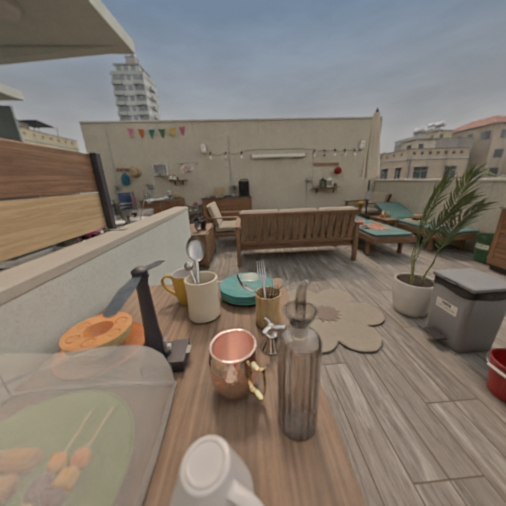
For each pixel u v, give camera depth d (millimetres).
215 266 3139
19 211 601
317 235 3145
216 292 633
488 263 2900
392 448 976
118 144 5201
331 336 1651
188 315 668
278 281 872
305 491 284
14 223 586
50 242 690
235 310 686
